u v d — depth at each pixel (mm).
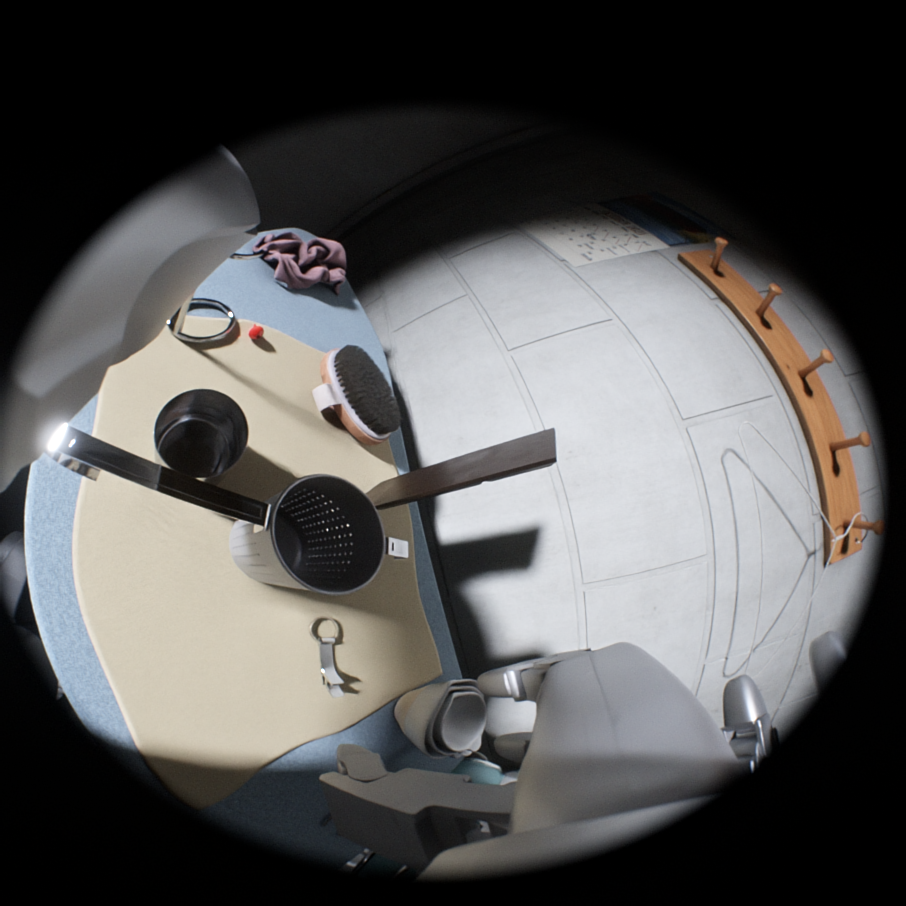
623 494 296
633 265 229
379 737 151
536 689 81
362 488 257
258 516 85
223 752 54
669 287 205
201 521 126
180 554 107
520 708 338
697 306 187
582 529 326
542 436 180
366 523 142
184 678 71
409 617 250
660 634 239
